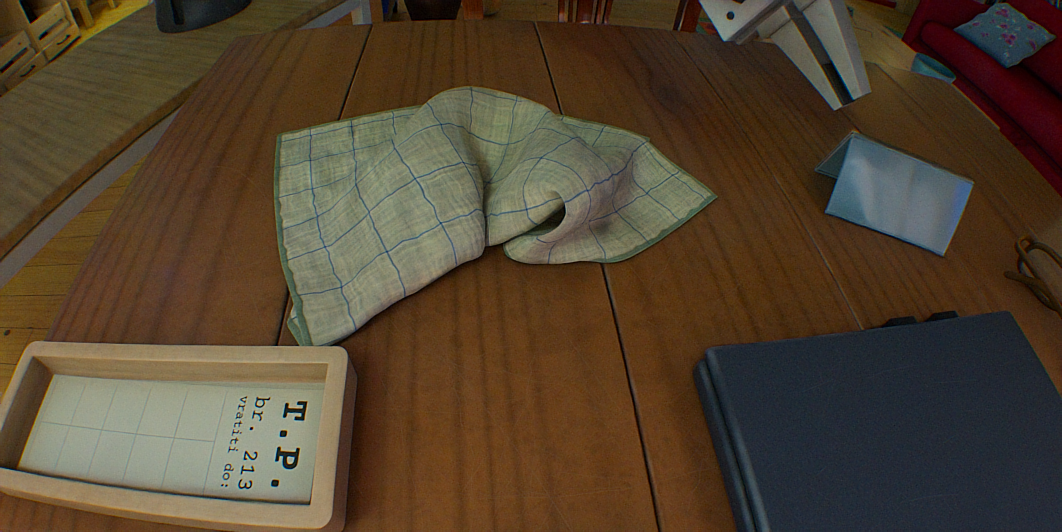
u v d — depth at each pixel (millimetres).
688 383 207
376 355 211
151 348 182
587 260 246
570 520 169
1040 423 161
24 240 345
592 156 235
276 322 220
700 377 197
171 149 307
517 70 379
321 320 208
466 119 281
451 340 218
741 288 242
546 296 235
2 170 384
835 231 275
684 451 186
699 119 346
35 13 2143
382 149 277
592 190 220
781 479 155
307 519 145
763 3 289
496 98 289
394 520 167
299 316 207
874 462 157
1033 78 1671
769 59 437
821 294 241
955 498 143
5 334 1010
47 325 1042
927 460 155
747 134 339
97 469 159
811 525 143
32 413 169
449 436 189
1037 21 1560
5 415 154
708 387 191
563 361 213
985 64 1635
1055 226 305
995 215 304
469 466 182
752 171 309
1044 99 1494
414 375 206
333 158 297
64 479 142
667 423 194
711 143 327
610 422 195
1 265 327
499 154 289
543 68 384
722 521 167
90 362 180
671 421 195
